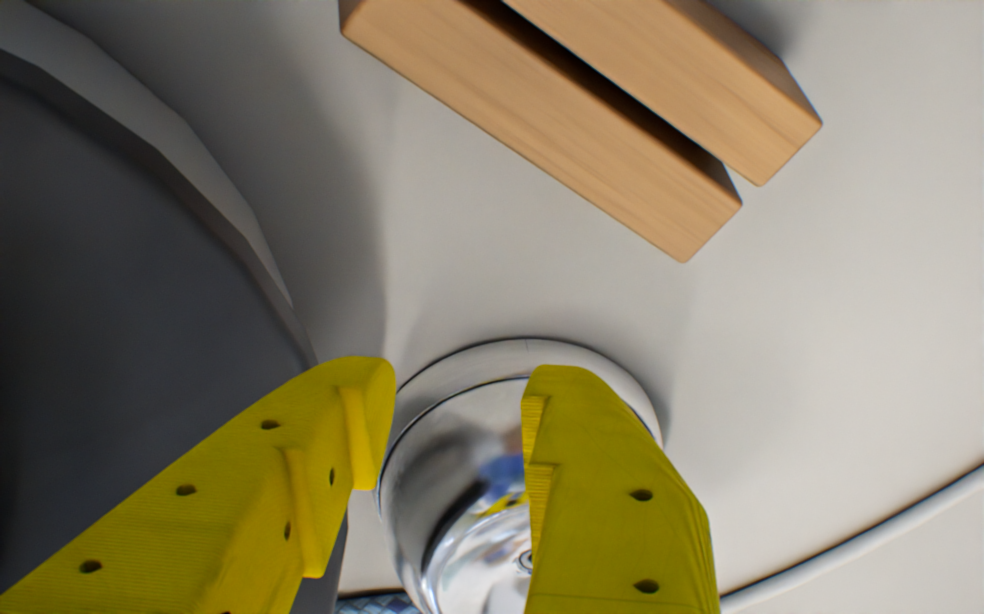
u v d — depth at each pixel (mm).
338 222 211
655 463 107
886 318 233
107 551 101
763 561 264
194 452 111
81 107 156
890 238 224
